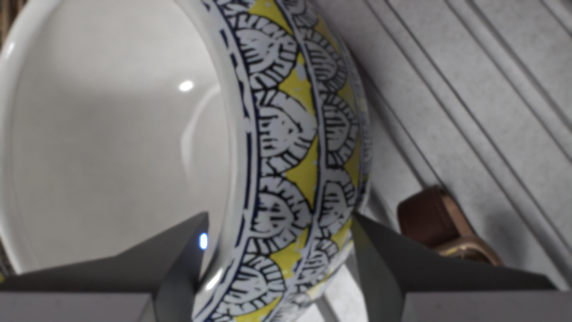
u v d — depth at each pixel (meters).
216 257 0.114
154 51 0.239
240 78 0.111
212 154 0.262
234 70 0.111
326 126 0.121
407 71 0.209
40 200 0.210
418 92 0.207
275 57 0.115
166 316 0.087
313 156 0.118
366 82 0.232
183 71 0.251
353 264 0.238
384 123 0.226
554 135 0.188
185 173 0.270
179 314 0.098
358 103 0.140
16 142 0.197
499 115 0.189
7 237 0.171
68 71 0.217
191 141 0.270
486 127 0.192
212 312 0.121
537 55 0.180
